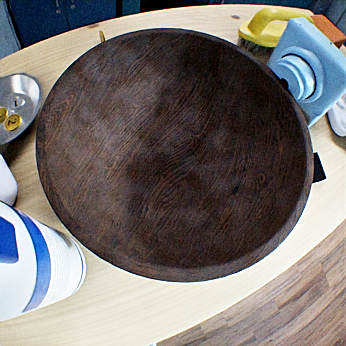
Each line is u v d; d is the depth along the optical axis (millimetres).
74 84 217
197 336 953
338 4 1836
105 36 330
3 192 202
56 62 303
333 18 2047
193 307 214
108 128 247
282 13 286
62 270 141
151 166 248
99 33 310
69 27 1241
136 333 198
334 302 1046
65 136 208
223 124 270
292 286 1076
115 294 211
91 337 191
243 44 358
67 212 166
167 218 220
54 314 194
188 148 260
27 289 90
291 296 1055
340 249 1173
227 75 264
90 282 212
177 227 212
